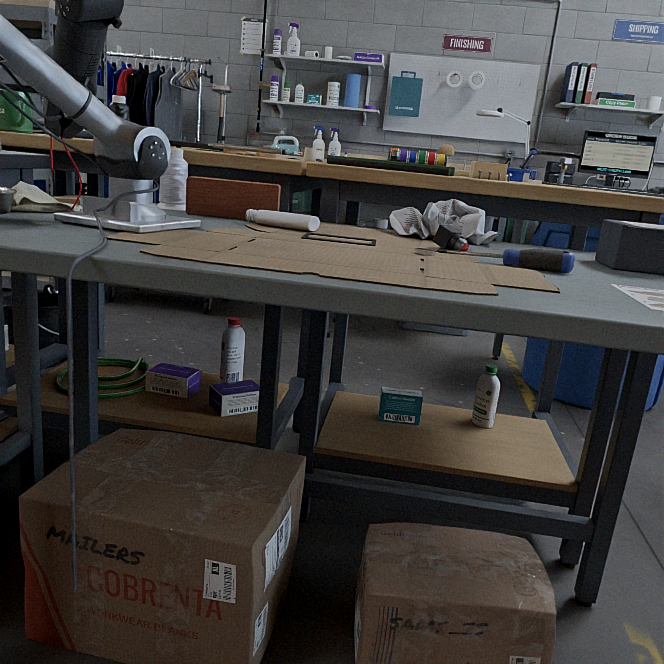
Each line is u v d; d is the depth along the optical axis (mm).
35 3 3173
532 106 5063
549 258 900
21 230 815
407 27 5070
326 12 5126
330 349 3069
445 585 1099
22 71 772
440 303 645
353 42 5157
